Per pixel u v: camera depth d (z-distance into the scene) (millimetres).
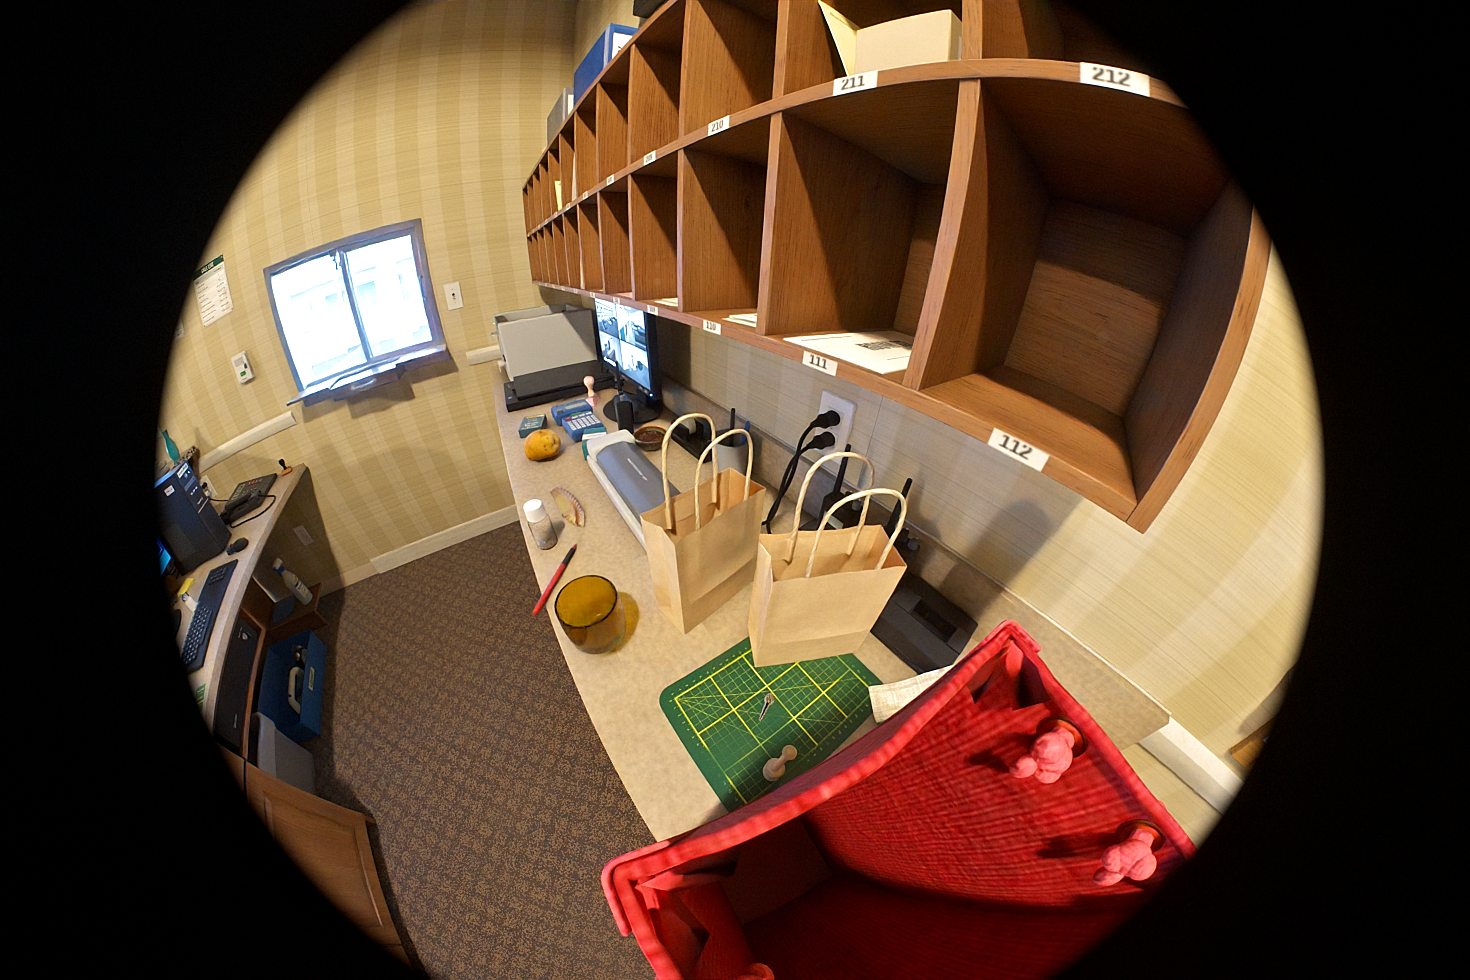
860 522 352
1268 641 107
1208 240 77
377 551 1337
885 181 272
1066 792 52
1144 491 110
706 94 248
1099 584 288
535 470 721
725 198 332
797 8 129
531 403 991
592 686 366
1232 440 144
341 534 1168
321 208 573
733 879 214
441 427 1343
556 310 1385
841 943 97
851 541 372
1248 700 115
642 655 407
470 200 958
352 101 402
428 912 379
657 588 433
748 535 440
